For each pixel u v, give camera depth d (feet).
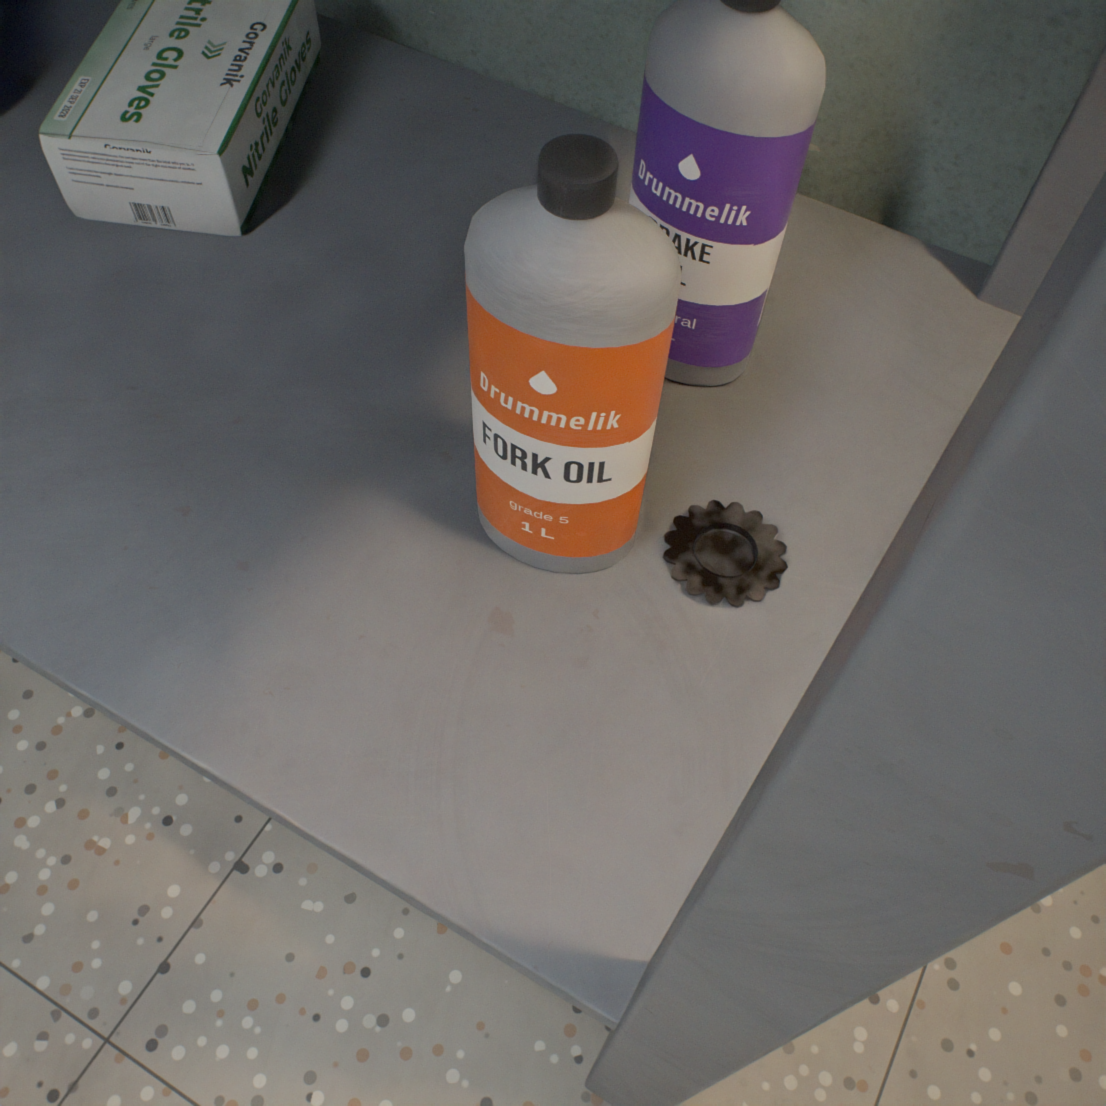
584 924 1.512
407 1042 1.957
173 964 2.020
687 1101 1.917
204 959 2.026
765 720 1.691
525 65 2.627
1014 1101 1.931
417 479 1.933
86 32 2.664
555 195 1.216
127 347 2.089
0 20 2.682
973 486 0.300
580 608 1.794
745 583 1.810
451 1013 1.986
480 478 1.732
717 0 1.519
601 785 1.625
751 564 1.850
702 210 1.715
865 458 1.988
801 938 0.669
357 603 1.788
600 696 1.706
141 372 2.055
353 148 2.444
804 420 2.035
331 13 2.827
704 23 1.526
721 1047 1.044
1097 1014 2.016
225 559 1.828
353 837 1.571
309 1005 1.987
